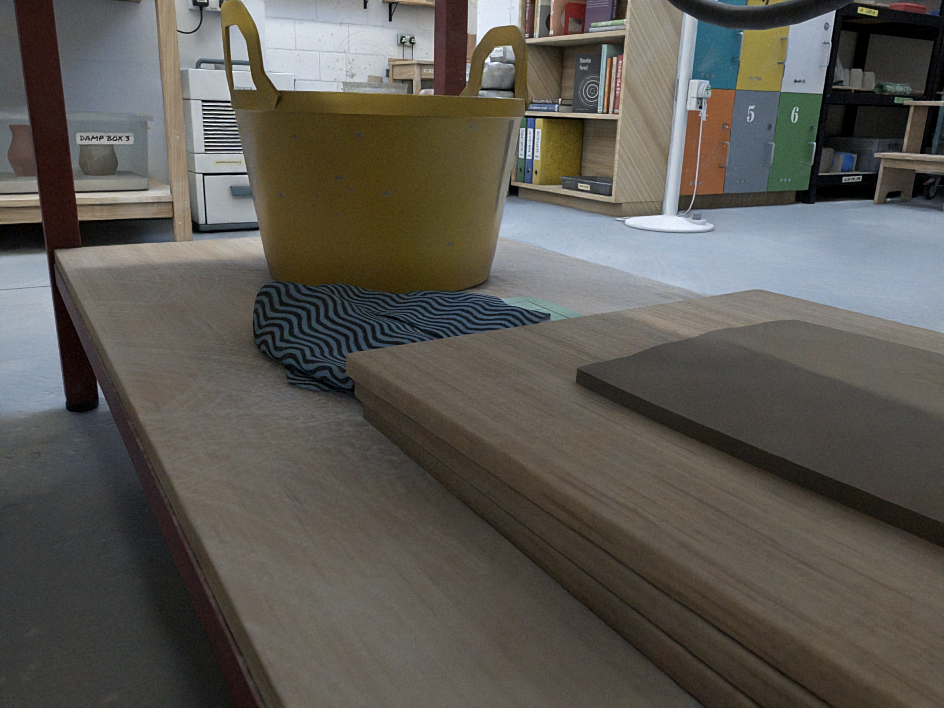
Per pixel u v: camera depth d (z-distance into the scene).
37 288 1.747
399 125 0.730
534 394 0.422
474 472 0.377
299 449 0.452
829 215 3.441
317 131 0.736
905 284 2.066
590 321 0.570
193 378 0.561
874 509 0.303
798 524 0.297
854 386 0.423
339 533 0.366
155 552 0.754
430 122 0.738
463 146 0.766
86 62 2.525
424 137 0.742
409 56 6.682
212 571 0.340
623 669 0.283
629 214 3.198
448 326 0.654
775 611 0.244
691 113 3.295
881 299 1.888
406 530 0.370
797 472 0.327
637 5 2.941
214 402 0.518
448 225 0.794
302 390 0.544
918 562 0.274
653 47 3.033
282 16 6.065
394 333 0.607
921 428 0.368
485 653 0.289
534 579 0.335
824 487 0.319
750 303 0.638
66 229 1.011
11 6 2.386
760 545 0.281
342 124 0.728
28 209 2.061
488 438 0.365
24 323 1.482
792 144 3.673
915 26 4.161
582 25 3.401
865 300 1.873
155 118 2.672
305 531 0.367
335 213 0.767
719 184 3.493
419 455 0.433
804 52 3.551
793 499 0.316
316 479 0.417
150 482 0.464
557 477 0.328
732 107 3.409
